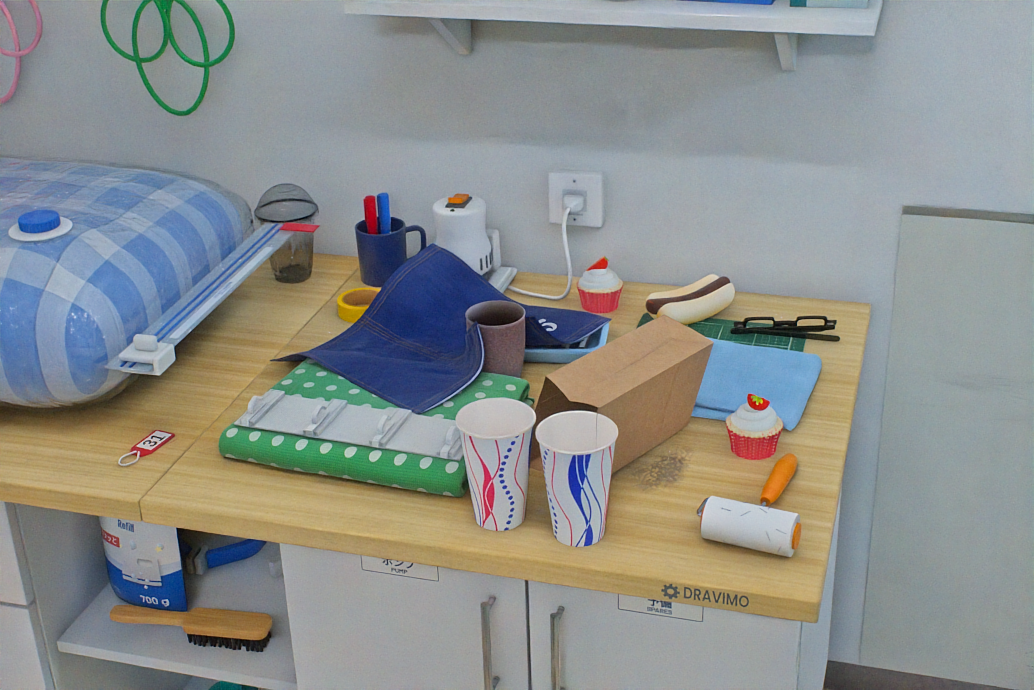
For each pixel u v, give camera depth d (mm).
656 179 2178
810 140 2084
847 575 2388
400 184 2307
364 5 2007
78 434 1876
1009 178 2026
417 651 1773
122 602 2086
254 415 1800
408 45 2198
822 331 2056
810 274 2174
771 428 1753
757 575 1556
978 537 2285
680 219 2196
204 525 1715
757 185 2137
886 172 2073
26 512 1911
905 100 2020
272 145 2343
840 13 1858
